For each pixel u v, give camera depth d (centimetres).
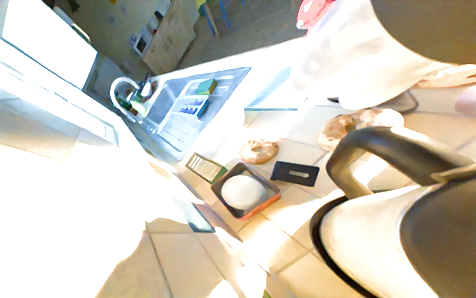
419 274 7.6
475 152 16.3
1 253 6.3
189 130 62.0
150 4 270.4
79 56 88.3
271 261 26.3
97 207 12.4
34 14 72.2
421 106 20.0
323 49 8.7
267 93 38.1
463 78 17.5
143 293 8.6
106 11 251.0
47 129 18.9
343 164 16.5
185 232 18.9
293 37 127.7
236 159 39.3
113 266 8.9
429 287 7.3
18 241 7.1
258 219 30.3
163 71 315.6
